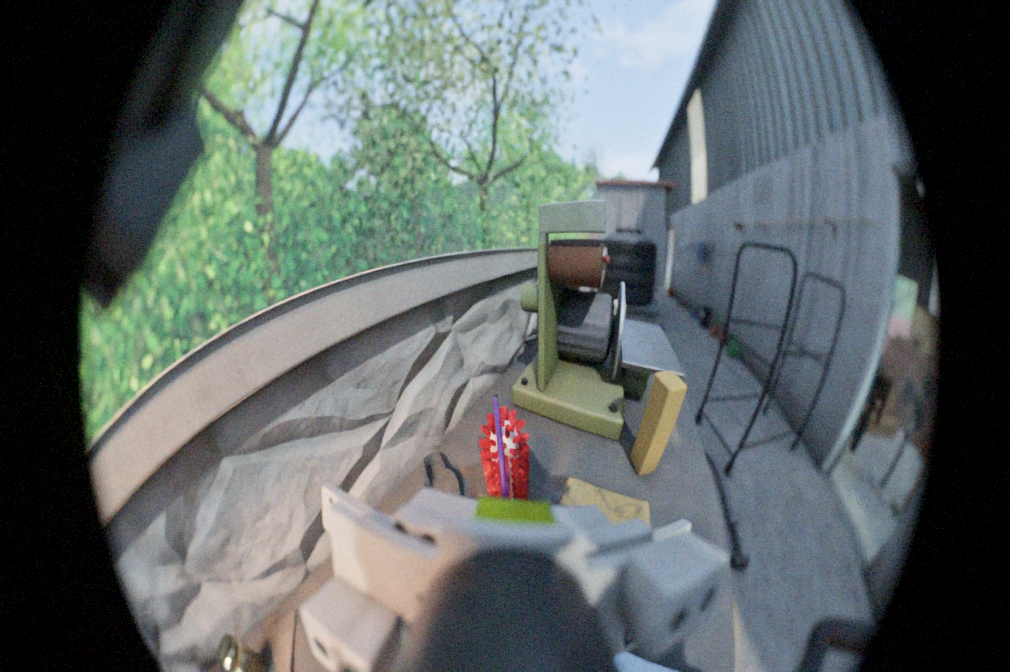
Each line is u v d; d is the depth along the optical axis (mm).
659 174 6327
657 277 2986
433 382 341
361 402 217
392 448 267
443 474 295
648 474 245
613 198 3018
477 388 470
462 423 400
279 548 83
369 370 227
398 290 238
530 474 291
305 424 145
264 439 95
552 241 326
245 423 75
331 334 163
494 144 2826
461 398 419
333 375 179
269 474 95
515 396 426
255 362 84
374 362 233
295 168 1583
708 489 179
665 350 331
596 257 277
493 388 501
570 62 1484
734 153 1306
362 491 215
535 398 395
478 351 457
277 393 114
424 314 306
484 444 173
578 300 418
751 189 1082
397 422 275
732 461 649
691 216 3428
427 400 331
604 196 3101
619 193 2921
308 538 125
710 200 2360
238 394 66
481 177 3882
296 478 126
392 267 229
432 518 56
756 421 835
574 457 307
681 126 3123
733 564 300
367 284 197
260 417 93
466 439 362
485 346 480
